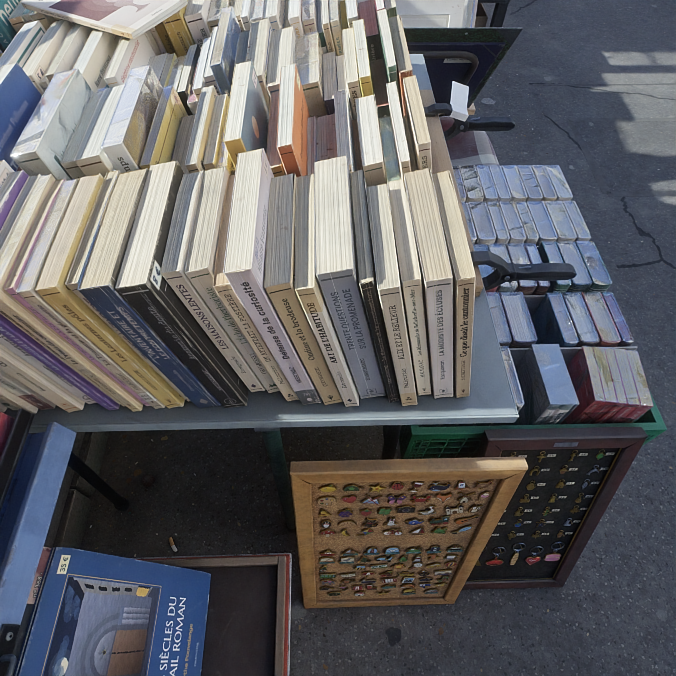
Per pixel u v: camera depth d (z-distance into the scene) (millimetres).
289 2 635
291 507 895
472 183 991
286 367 451
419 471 609
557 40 2328
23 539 406
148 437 1159
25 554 405
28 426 394
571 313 811
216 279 364
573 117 1962
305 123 511
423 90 844
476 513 709
